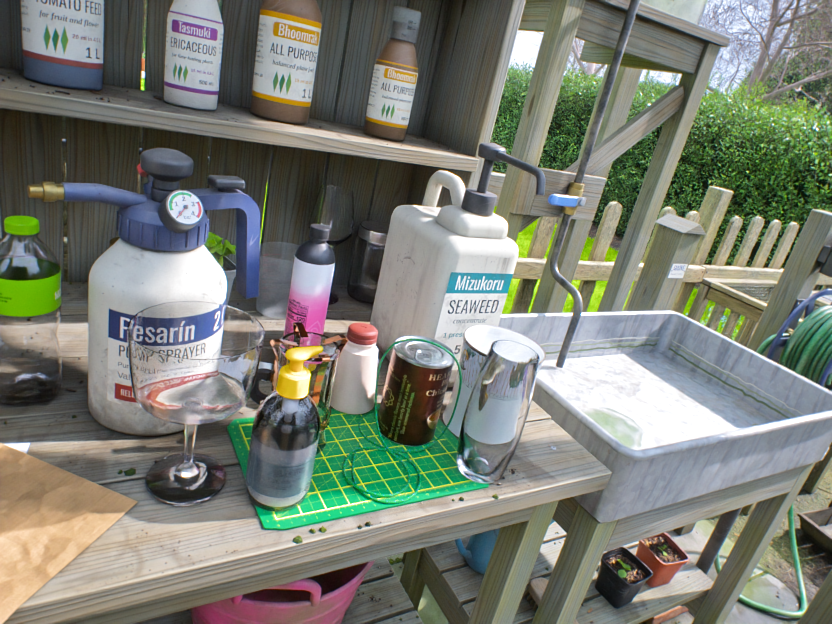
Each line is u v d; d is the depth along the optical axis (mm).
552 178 1222
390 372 684
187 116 713
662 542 1365
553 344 1305
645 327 1444
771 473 1082
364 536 567
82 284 918
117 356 576
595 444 860
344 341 641
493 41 908
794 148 5193
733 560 1300
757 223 2630
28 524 485
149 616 532
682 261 1720
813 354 1553
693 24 1238
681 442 857
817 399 1196
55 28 674
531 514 767
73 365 711
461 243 743
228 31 877
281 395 524
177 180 572
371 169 1084
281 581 595
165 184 568
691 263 2541
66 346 746
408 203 1141
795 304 1671
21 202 845
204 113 760
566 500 933
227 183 611
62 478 538
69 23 678
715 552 1411
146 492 546
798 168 5158
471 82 958
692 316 2384
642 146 6487
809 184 5032
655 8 1173
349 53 975
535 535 792
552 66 1122
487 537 1228
